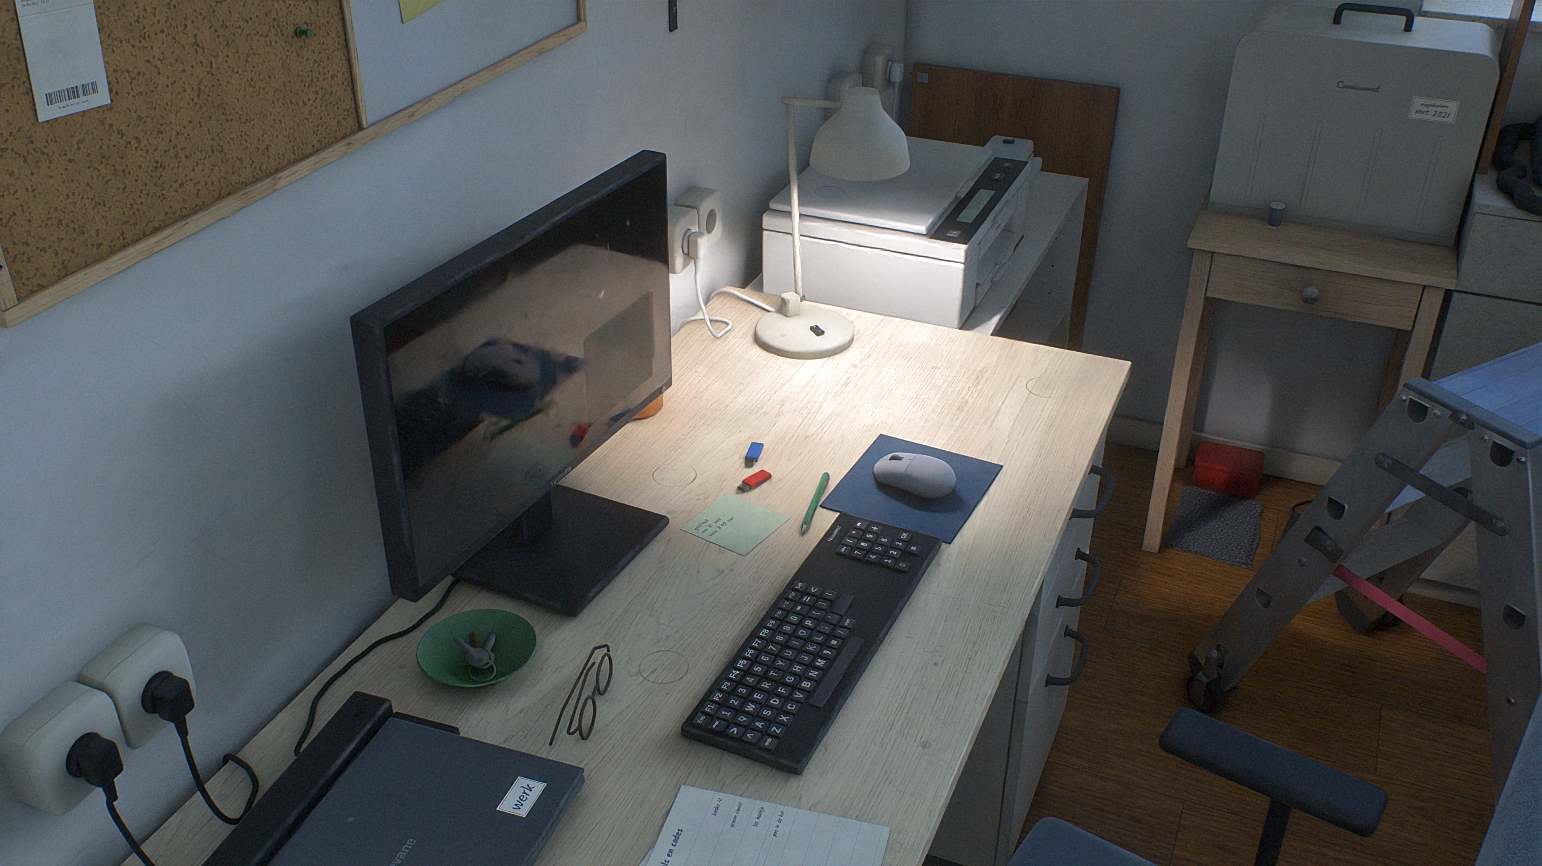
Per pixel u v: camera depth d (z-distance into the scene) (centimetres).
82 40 108.8
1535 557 192.3
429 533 145.2
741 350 217.3
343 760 136.3
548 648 157.0
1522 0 238.7
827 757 142.6
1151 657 268.4
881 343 219.4
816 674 150.3
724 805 136.8
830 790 138.7
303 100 133.3
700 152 221.3
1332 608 281.3
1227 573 291.0
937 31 304.8
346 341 148.8
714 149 226.1
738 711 145.9
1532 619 195.0
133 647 126.0
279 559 146.0
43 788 117.3
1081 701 257.9
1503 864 102.0
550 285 154.9
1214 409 321.8
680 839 133.0
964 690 151.2
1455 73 242.3
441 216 160.1
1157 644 271.7
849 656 152.8
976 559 171.3
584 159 187.7
